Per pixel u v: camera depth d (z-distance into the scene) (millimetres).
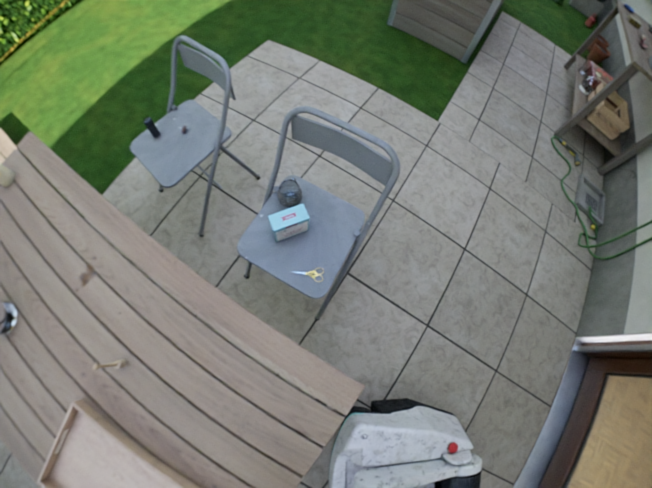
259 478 541
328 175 1606
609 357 1211
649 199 1234
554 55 2281
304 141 922
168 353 612
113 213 703
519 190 1672
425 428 930
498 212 1609
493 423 1250
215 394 593
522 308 1443
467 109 1850
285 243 1002
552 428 1233
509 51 2179
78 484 485
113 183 1535
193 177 1563
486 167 1703
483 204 1620
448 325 1398
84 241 675
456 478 793
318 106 1756
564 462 1082
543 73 2131
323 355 1331
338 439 990
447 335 1383
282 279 965
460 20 1729
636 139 1516
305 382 613
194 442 556
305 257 991
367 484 748
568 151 1836
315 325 1371
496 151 1752
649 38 1240
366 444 887
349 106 1770
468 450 878
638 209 1305
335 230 1025
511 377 1325
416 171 1650
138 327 623
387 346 1355
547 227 1606
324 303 1271
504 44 2207
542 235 1585
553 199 1677
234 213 1513
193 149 1097
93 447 520
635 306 1067
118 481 502
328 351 1337
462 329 1395
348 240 1017
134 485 504
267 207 1037
